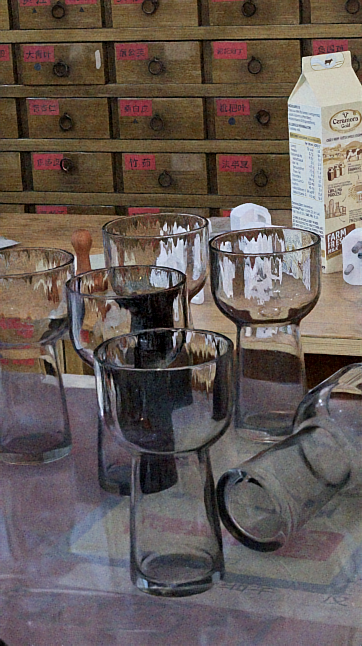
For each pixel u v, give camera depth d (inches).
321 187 80.02
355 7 118.73
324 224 80.41
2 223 96.24
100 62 126.46
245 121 124.07
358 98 79.89
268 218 83.81
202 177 126.56
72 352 76.18
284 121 123.01
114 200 129.66
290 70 121.73
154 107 126.20
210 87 124.25
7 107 130.51
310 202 81.09
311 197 80.94
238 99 123.75
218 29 122.73
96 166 129.38
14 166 131.69
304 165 80.93
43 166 130.96
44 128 130.00
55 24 127.16
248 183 125.23
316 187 80.39
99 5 125.47
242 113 123.96
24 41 128.45
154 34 124.59
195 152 126.18
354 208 81.07
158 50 124.86
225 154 125.23
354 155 80.38
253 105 123.49
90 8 125.79
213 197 126.70
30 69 128.67
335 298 76.77
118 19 125.26
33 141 130.64
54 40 127.55
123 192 129.62
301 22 120.96
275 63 121.98
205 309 76.28
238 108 123.95
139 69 125.82
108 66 127.23
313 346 71.60
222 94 124.08
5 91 130.24
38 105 129.59
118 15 125.17
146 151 127.54
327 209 80.26
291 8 120.38
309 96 79.72
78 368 76.31
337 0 119.04
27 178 132.39
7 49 129.15
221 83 123.92
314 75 79.64
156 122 126.49
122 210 130.30
